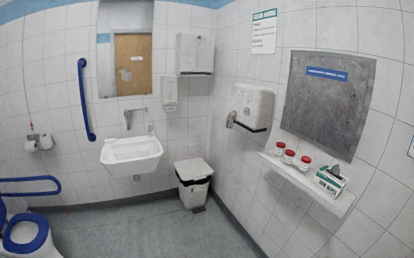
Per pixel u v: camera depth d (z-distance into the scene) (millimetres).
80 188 1234
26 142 815
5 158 772
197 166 1486
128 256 975
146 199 1597
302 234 688
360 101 405
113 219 1300
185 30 1171
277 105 829
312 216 642
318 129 594
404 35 179
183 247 1127
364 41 345
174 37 1160
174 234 1245
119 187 1414
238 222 1301
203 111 1515
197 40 1125
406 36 173
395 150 293
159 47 1144
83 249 913
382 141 345
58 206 1167
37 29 653
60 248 829
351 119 449
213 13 1201
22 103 776
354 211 435
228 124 957
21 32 580
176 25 1127
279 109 819
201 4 1129
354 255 374
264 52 842
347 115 440
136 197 1537
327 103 539
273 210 910
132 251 1026
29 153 908
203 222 1392
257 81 943
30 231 607
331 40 475
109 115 1164
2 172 712
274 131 872
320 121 581
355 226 415
